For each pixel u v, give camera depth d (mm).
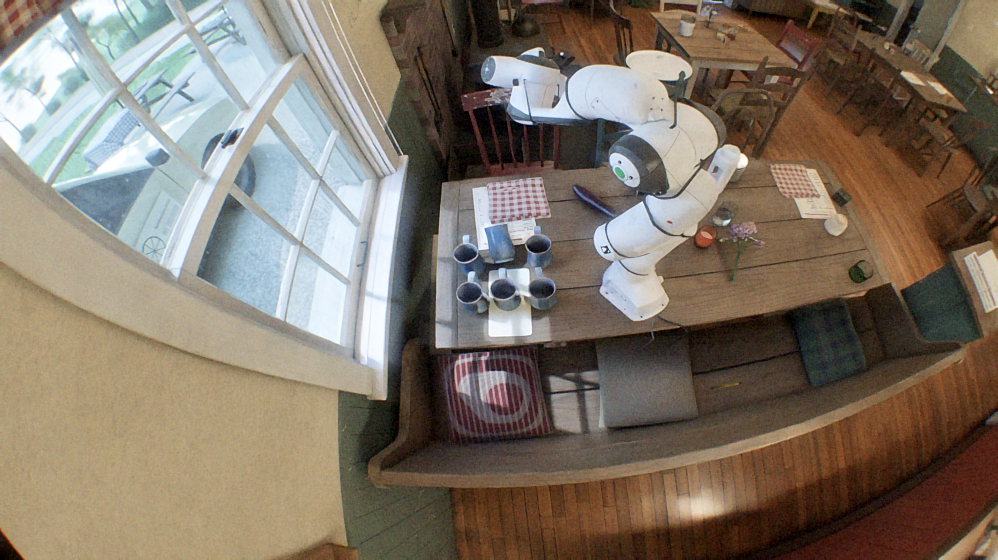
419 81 1701
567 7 3752
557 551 1186
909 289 1106
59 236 184
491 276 1182
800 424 716
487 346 1069
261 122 686
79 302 205
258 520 371
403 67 1524
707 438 830
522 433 1131
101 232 307
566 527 1259
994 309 687
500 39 2091
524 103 789
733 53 1941
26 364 106
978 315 696
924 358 861
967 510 394
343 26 964
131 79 333
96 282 237
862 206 2115
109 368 235
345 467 707
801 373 1179
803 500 1165
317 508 543
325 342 879
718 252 1183
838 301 1272
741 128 2505
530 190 1365
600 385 1196
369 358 1004
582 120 677
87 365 201
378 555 657
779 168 1371
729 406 1151
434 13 2043
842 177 2272
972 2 1546
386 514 803
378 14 1248
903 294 1143
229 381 462
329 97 998
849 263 1114
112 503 132
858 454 1236
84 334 210
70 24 158
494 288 1053
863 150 2437
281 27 740
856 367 1098
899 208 2084
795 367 1197
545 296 1124
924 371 711
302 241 854
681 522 1218
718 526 1175
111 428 200
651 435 984
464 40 3580
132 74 332
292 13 707
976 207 1534
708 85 2912
